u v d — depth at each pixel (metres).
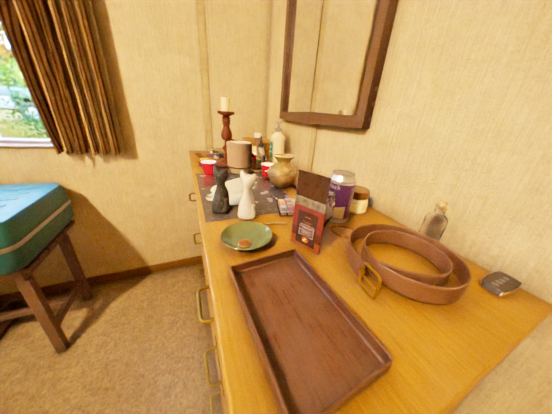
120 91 0.985
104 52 0.913
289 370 0.201
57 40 0.840
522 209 0.338
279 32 1.053
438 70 0.427
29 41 0.768
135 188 1.171
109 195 1.131
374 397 0.189
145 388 0.835
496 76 0.350
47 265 1.136
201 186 0.655
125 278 1.343
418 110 0.471
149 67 0.996
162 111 1.085
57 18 0.790
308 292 0.292
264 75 1.226
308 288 0.298
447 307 0.290
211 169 0.767
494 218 0.371
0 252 0.651
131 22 0.912
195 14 0.991
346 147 0.695
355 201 0.542
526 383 0.354
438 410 0.184
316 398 0.182
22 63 0.810
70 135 0.957
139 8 0.906
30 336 0.979
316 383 0.193
